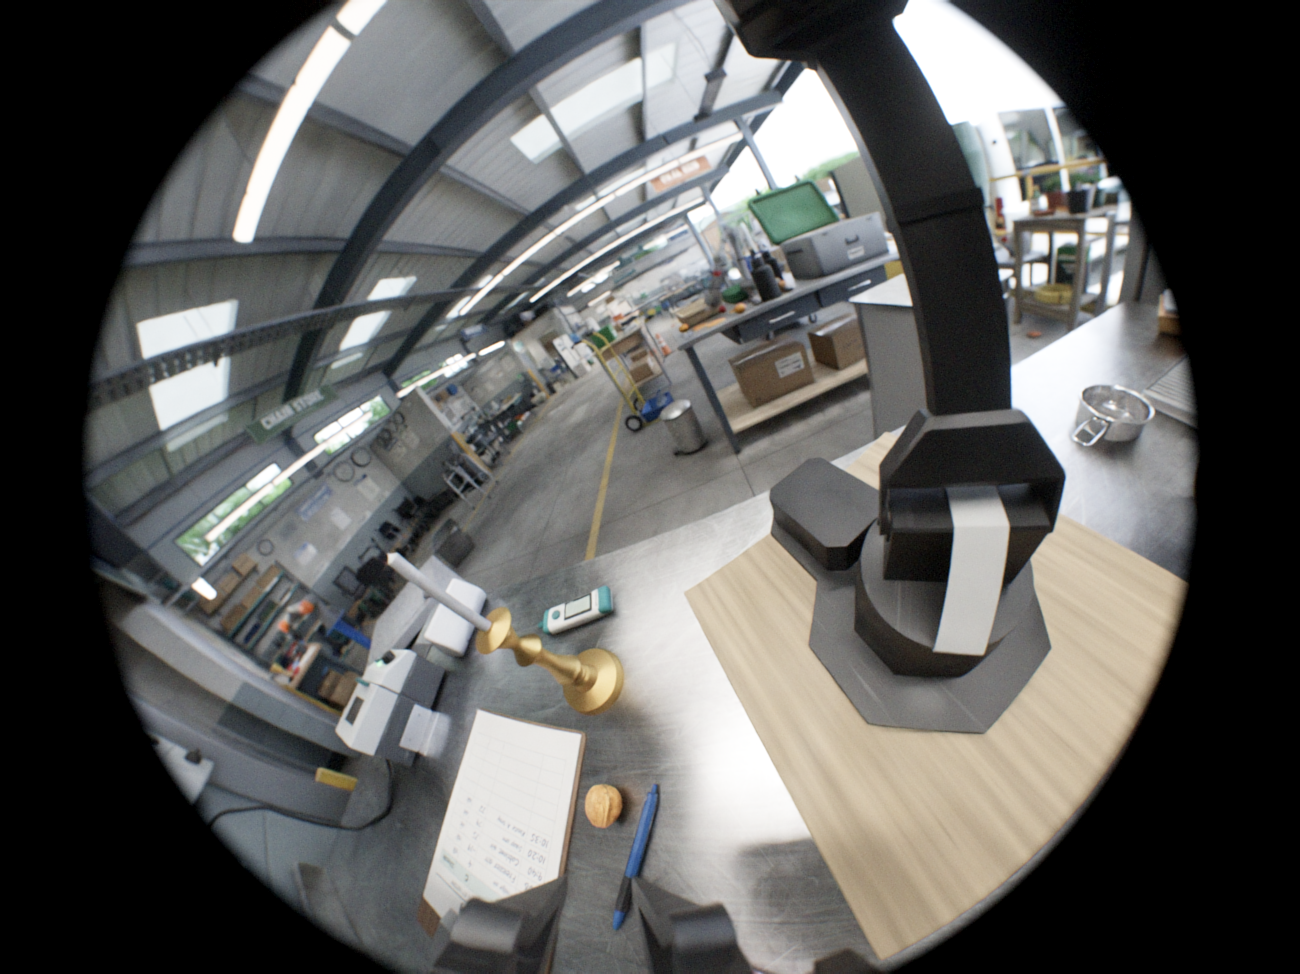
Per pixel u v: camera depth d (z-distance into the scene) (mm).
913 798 77
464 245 4084
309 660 1456
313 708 1173
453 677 406
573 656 282
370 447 5240
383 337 4763
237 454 2456
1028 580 81
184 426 1211
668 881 102
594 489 2670
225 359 1463
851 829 83
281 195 855
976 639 83
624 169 3791
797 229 1469
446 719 330
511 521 3168
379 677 318
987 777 58
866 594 152
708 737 195
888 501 134
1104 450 100
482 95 1221
